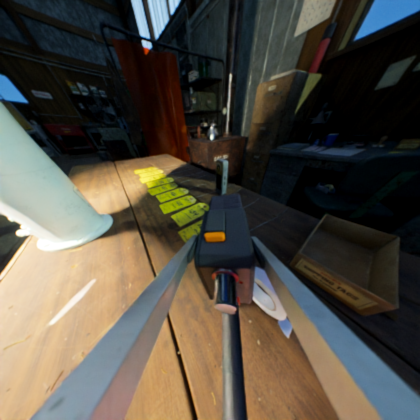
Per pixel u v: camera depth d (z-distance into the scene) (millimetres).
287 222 316
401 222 1021
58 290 213
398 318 175
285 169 1386
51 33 4296
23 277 236
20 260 264
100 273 229
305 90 1309
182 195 456
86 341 164
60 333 172
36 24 4162
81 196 283
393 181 740
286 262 221
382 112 1269
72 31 4418
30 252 278
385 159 708
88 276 227
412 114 1188
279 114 1293
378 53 1213
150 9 3633
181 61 3175
